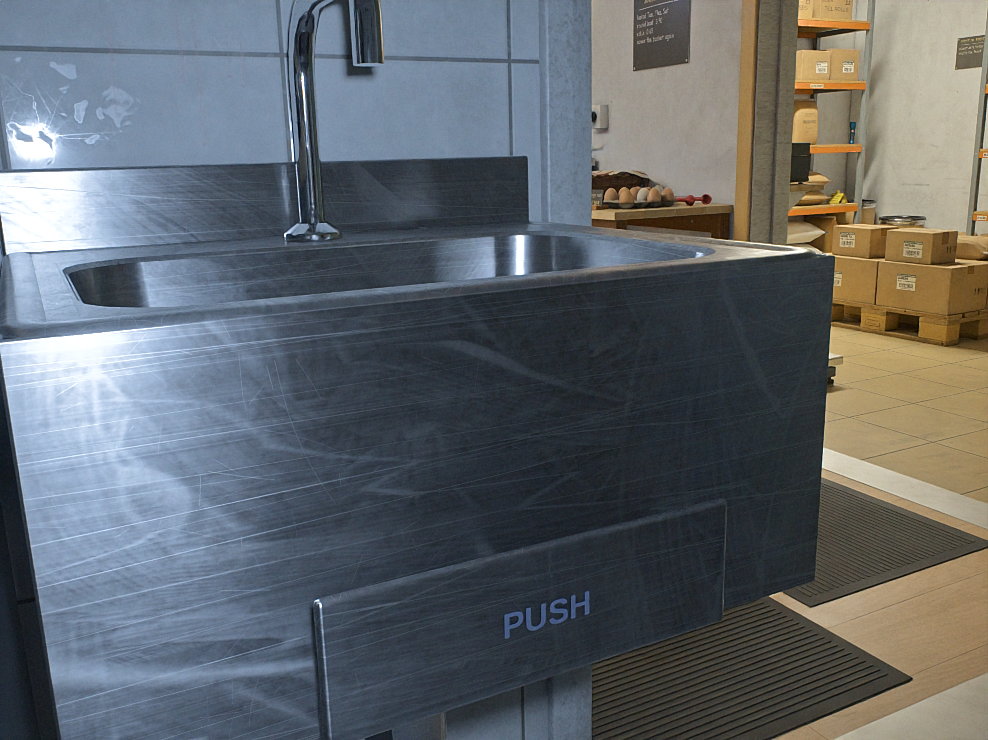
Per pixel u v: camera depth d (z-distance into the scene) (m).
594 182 2.975
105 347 0.338
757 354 0.494
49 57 0.622
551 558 0.418
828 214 6.732
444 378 0.408
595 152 3.452
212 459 0.366
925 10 6.217
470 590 0.401
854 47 6.769
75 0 0.623
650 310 0.454
